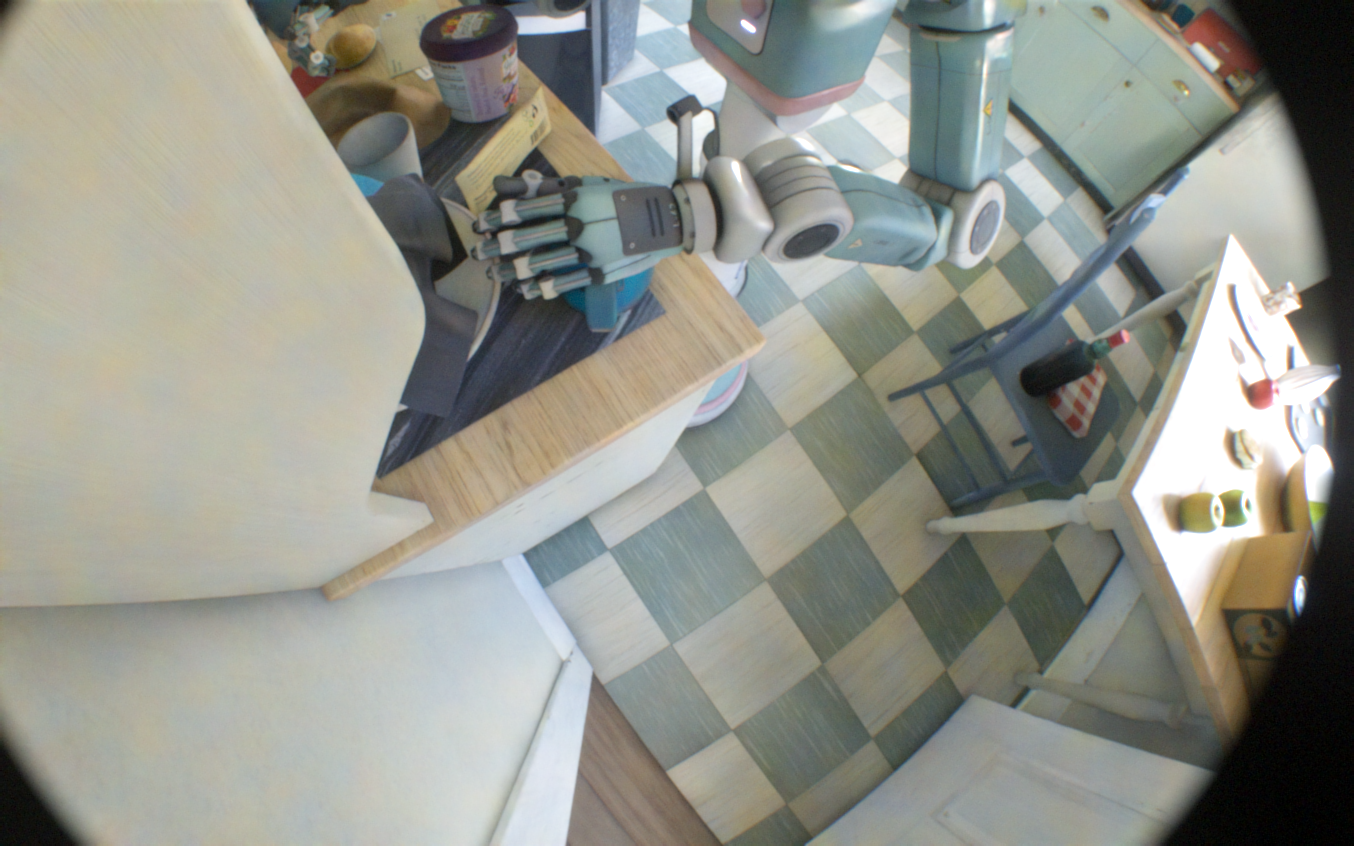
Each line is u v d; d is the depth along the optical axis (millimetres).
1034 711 928
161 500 119
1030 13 1431
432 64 434
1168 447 519
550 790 430
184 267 70
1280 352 603
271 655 241
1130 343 1439
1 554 75
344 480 199
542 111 472
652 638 1113
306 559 260
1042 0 1338
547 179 227
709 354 417
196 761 138
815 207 228
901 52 2019
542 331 419
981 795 680
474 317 356
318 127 80
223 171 62
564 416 397
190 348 86
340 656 312
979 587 1136
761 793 957
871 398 1338
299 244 87
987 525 938
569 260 228
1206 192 1064
